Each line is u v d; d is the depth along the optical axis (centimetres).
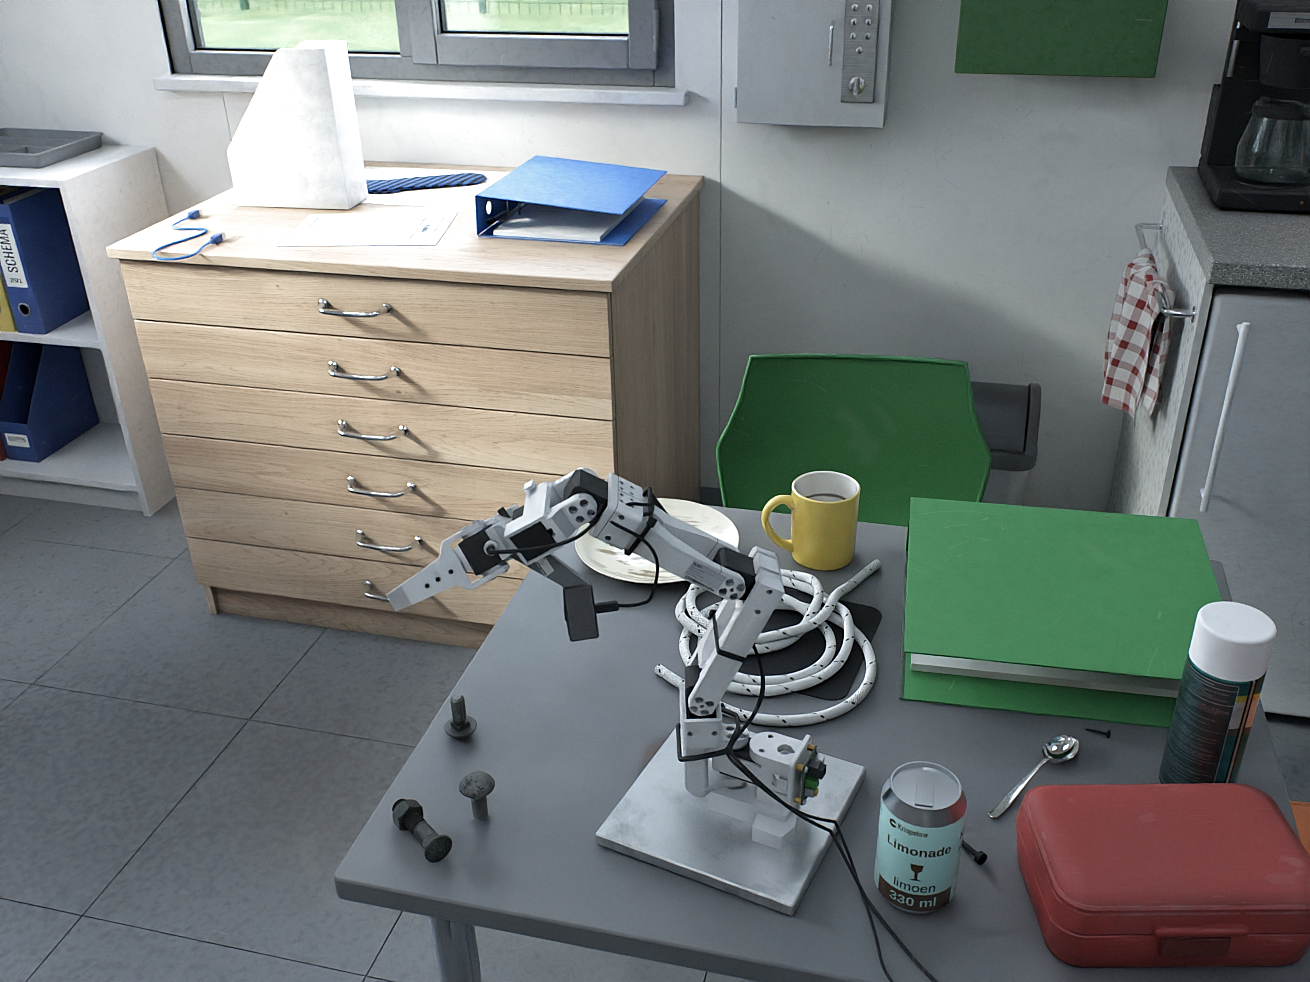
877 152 252.9
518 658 128.7
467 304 213.4
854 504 139.4
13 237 279.8
